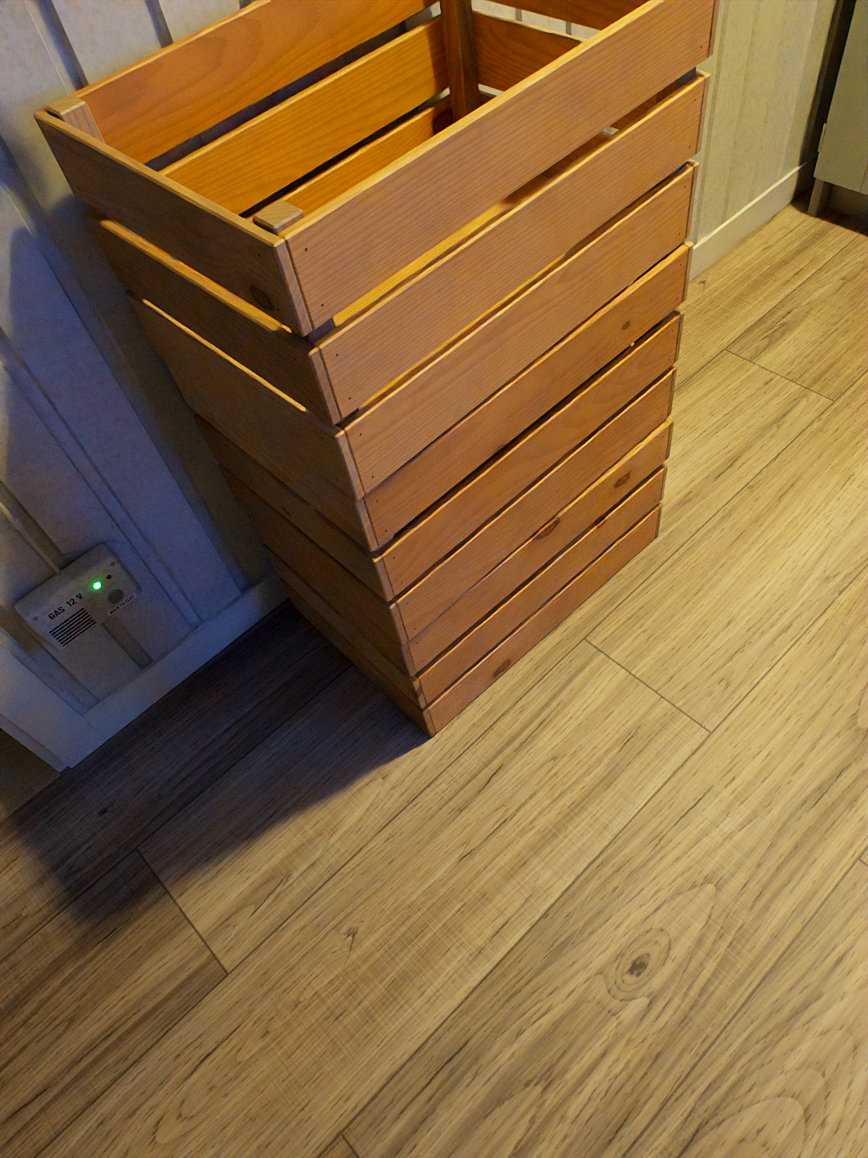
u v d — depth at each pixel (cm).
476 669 106.1
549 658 113.8
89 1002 95.3
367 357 60.6
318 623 117.3
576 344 79.6
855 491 123.6
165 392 90.7
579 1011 88.7
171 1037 92.2
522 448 83.4
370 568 78.6
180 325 73.4
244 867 102.2
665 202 77.7
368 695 113.9
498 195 61.1
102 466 90.4
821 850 95.1
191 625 115.7
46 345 78.6
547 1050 87.0
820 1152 79.4
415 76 86.6
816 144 162.0
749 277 154.7
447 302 63.6
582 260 73.2
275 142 79.3
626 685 110.0
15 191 70.1
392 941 95.1
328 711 113.2
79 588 93.2
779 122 147.9
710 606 115.4
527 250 67.0
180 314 70.2
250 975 94.9
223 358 70.0
